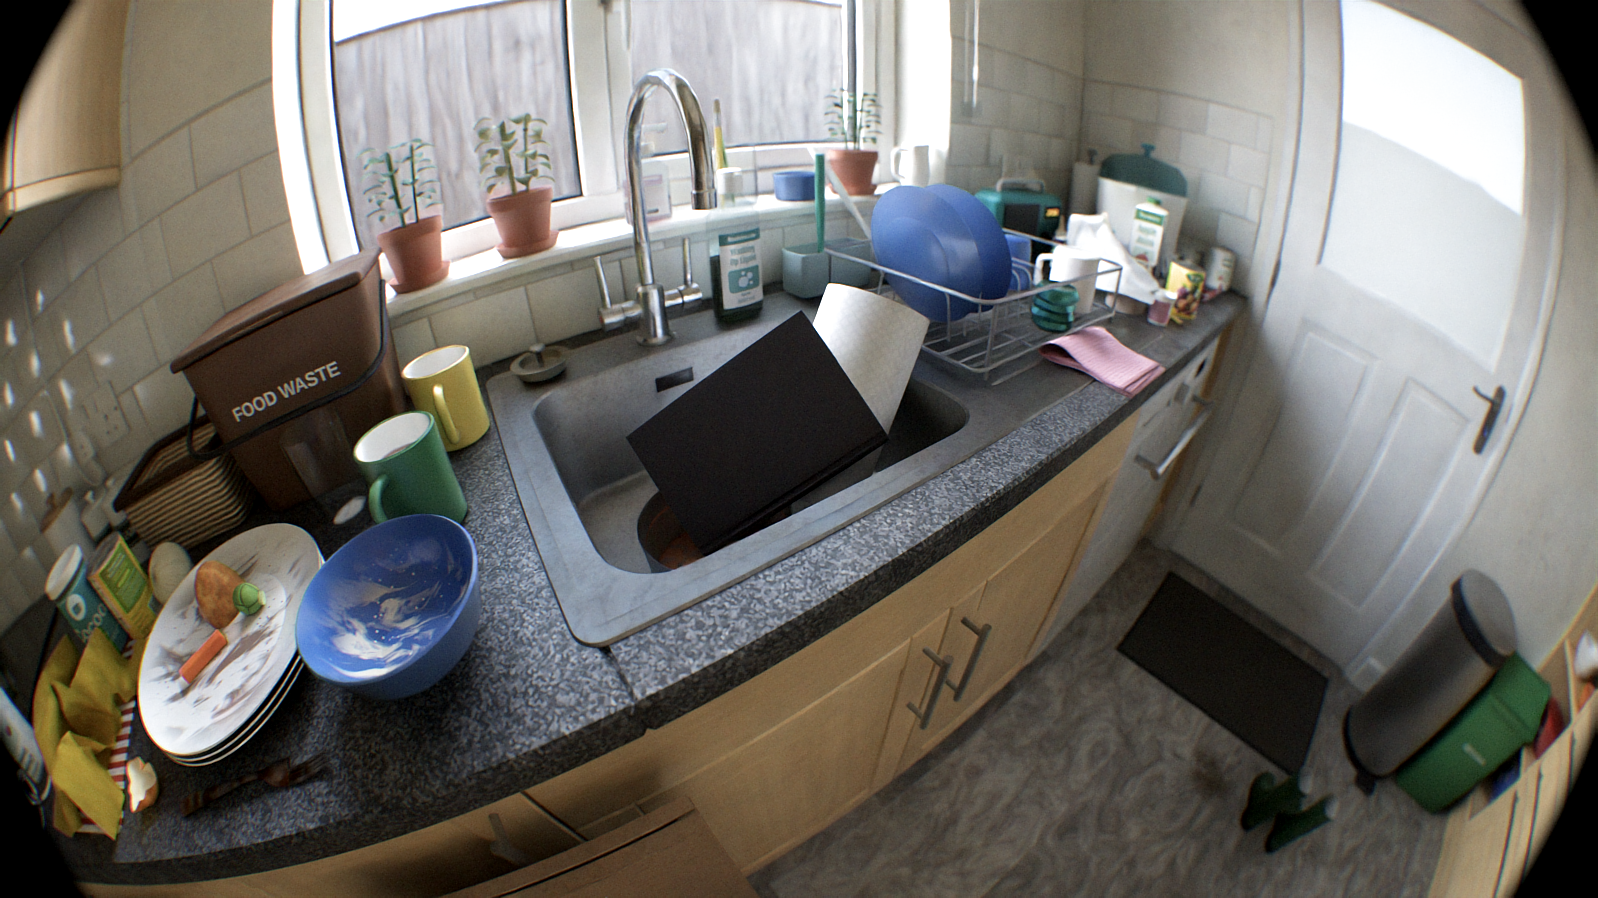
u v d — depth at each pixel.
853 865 0.845
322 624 0.254
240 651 0.237
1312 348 0.929
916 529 0.406
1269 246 0.941
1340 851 0.506
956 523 0.413
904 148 1.005
